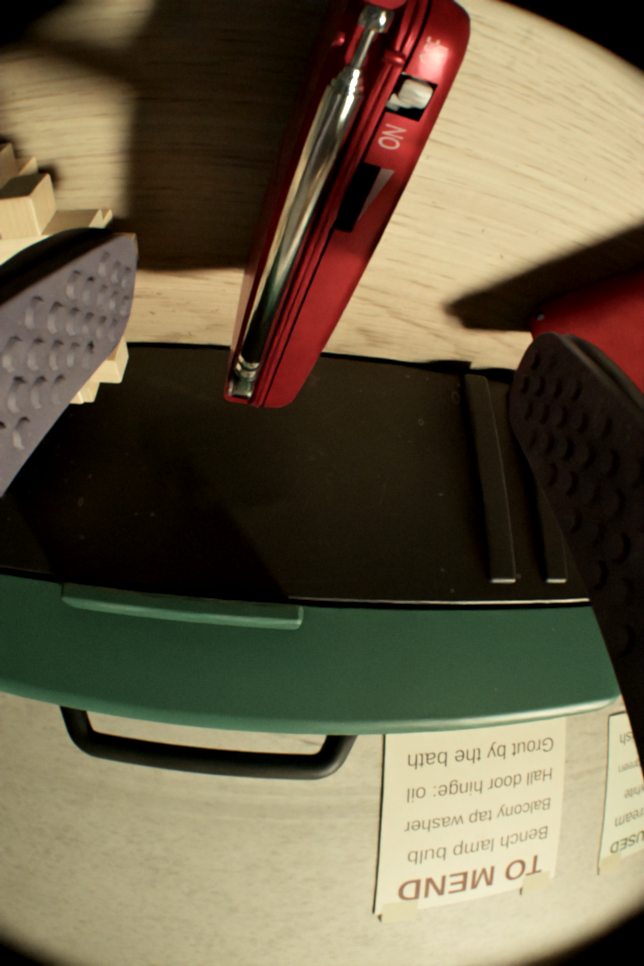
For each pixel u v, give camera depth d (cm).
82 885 31.3
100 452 18.1
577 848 37.0
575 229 13.7
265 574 16.6
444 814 38.5
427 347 20.8
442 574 17.1
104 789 36.3
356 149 6.3
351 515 17.9
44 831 33.1
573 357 5.4
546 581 17.2
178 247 16.1
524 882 35.0
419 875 35.4
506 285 16.9
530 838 37.4
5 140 10.6
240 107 10.9
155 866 33.7
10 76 8.4
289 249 8.0
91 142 11.5
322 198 7.1
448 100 10.2
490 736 42.2
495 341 19.9
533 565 17.6
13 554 15.9
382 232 8.1
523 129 10.5
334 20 5.2
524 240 14.7
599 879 35.0
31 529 16.4
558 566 17.4
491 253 15.5
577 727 43.4
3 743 36.2
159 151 12.2
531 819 38.4
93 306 5.1
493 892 34.6
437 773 40.3
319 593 16.5
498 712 15.6
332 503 18.0
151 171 12.9
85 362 5.2
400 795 39.1
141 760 21.1
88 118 10.6
